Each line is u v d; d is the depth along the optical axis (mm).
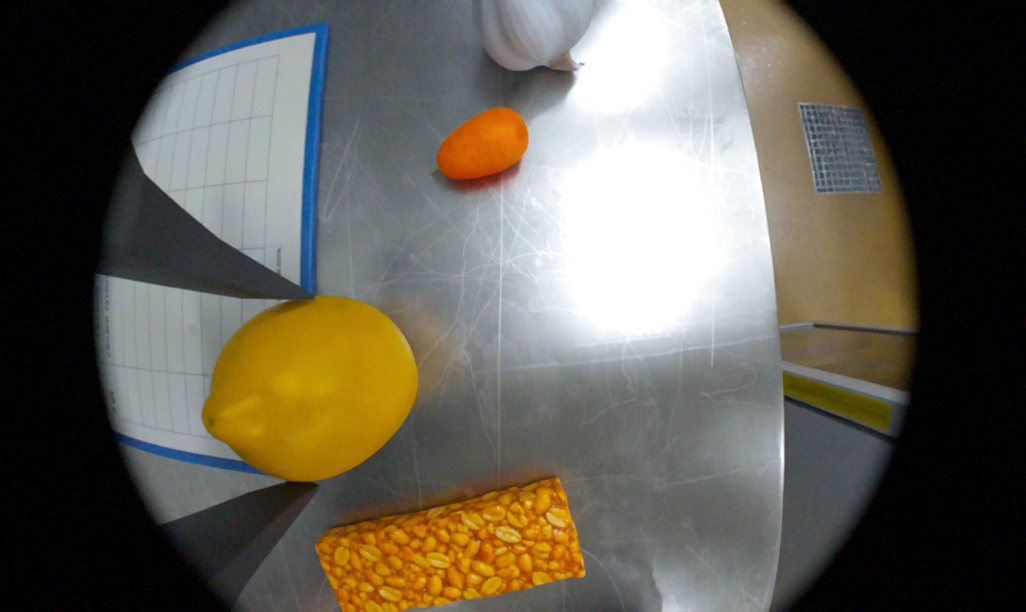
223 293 93
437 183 159
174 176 161
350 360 103
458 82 157
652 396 155
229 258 79
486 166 141
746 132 150
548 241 156
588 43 153
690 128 152
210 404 83
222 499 169
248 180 158
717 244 152
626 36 152
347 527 159
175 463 170
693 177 152
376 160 160
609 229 155
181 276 71
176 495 171
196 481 169
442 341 160
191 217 68
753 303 152
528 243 157
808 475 453
